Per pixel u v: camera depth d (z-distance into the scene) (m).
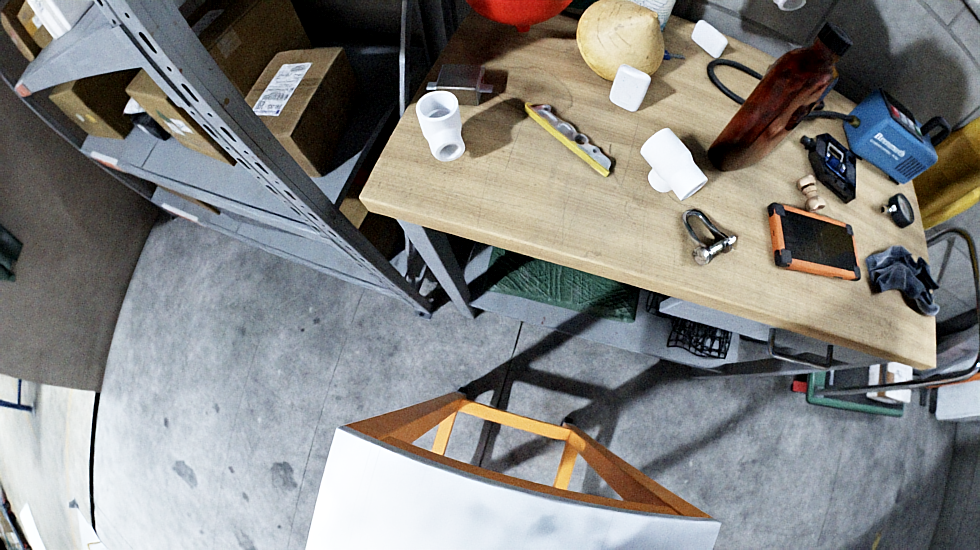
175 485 0.870
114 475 0.807
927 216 0.474
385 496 0.259
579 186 0.366
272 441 0.994
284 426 1.016
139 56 0.151
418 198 0.356
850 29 0.356
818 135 0.394
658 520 0.257
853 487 0.939
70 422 0.829
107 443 0.857
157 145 0.614
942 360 0.901
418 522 0.253
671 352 0.936
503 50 0.435
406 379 1.098
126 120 0.612
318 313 1.157
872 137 0.360
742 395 1.099
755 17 0.437
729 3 0.436
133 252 1.146
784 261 0.331
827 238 0.343
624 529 0.255
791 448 1.024
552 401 1.091
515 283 0.962
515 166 0.372
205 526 0.832
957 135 0.349
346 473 0.264
